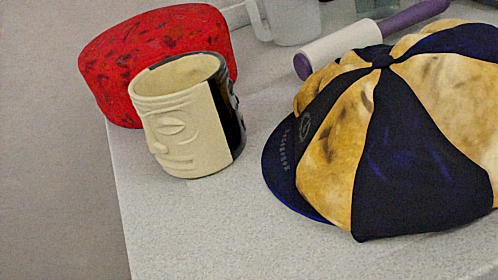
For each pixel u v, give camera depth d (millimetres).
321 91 453
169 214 444
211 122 448
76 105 800
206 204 443
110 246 944
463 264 320
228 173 475
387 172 346
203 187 466
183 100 428
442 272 319
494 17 612
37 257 902
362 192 348
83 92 794
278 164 453
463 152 351
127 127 604
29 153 810
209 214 430
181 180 485
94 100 806
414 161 339
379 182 345
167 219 439
